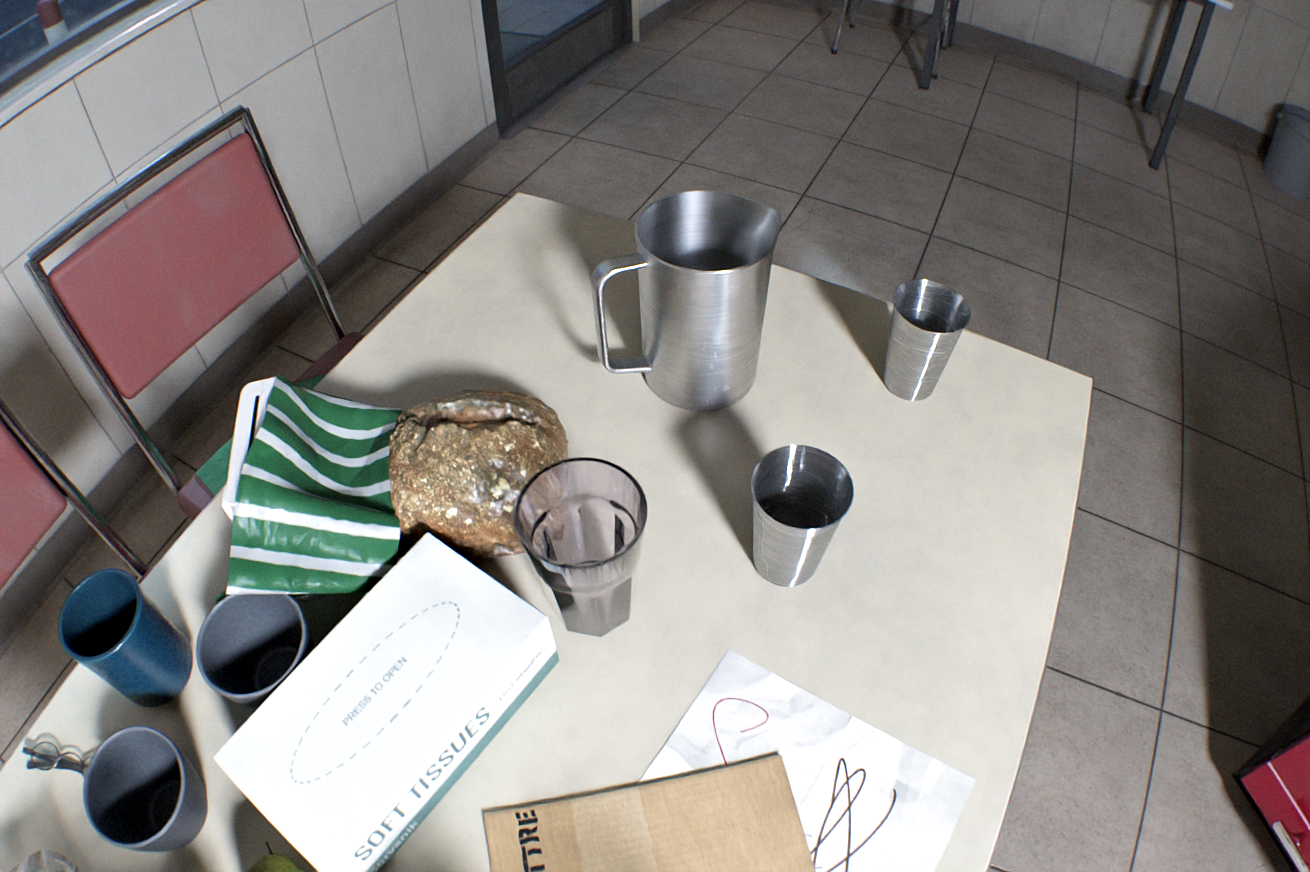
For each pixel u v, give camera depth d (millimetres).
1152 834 1097
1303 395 1753
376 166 2003
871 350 777
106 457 1504
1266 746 1087
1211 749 1180
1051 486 666
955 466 683
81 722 525
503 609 523
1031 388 743
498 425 610
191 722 534
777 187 2297
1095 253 2123
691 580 617
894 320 682
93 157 1223
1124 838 1100
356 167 1934
